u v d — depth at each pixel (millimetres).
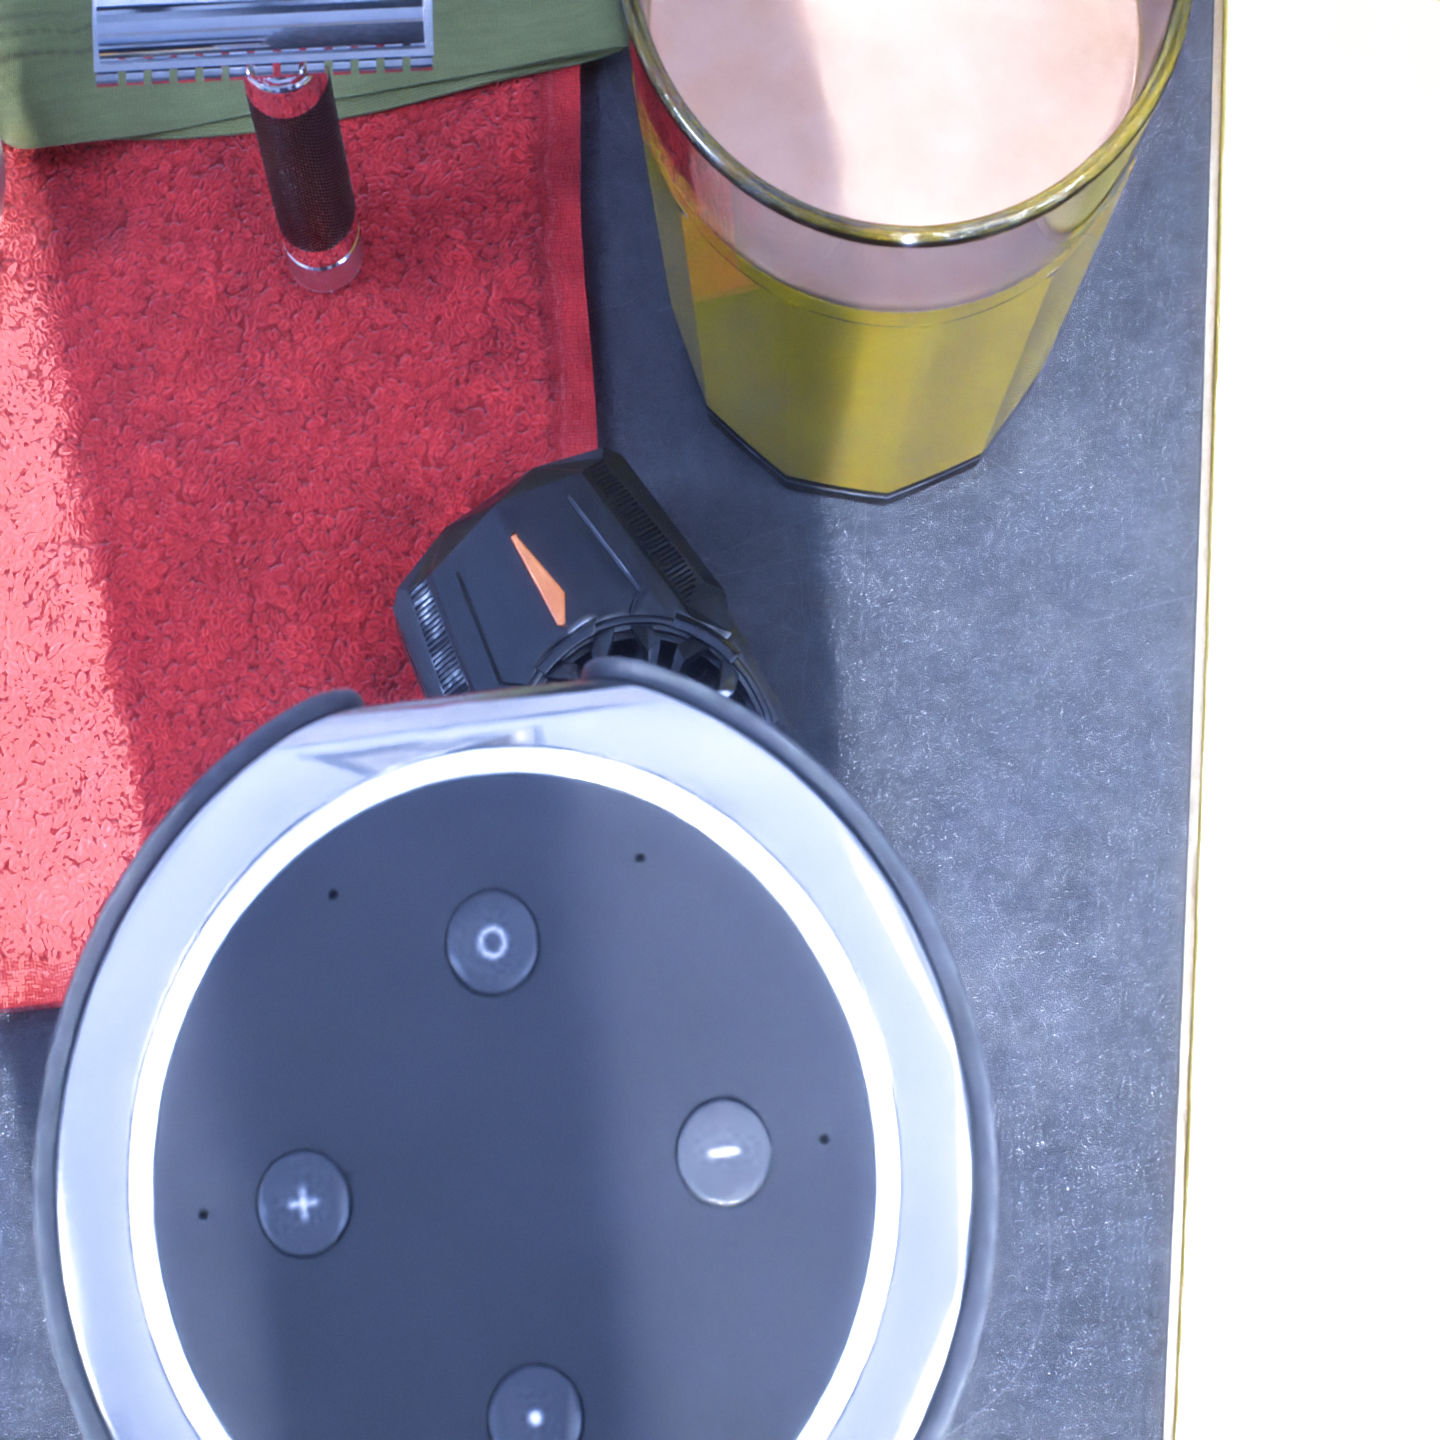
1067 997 678
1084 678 691
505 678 650
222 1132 428
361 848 435
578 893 435
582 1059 432
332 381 696
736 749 438
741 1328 425
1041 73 593
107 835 677
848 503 697
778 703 655
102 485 691
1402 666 693
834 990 434
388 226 703
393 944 434
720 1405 423
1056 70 593
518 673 650
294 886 434
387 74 706
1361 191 712
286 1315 424
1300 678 692
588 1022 432
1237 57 718
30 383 695
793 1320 425
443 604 652
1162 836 685
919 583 694
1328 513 699
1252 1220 671
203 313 699
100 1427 421
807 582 694
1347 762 689
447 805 437
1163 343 705
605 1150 430
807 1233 427
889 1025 431
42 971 672
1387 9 720
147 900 433
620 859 436
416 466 693
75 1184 426
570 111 708
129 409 694
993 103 592
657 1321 425
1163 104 715
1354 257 709
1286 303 707
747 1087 431
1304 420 702
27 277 700
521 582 652
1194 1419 663
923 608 693
